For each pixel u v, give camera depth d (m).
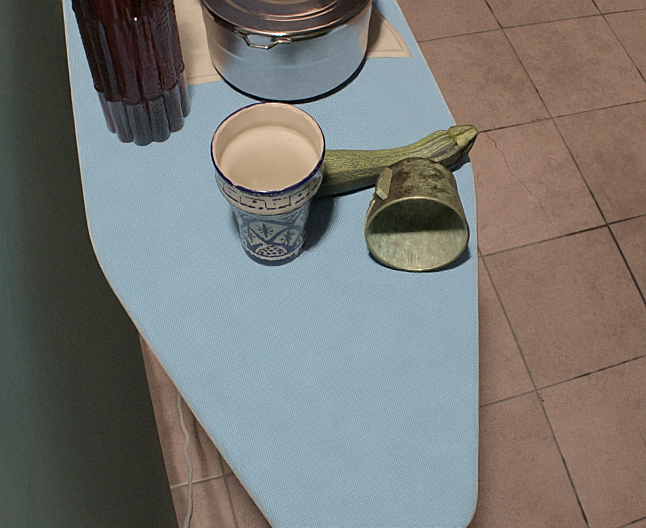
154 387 1.522
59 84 1.129
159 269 0.659
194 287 0.652
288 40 0.658
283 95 0.725
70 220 0.978
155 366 1.543
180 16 0.803
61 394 0.680
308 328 0.636
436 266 0.653
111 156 0.715
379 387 0.613
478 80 1.915
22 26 0.870
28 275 0.656
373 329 0.637
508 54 1.963
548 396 1.526
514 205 1.740
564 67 1.948
